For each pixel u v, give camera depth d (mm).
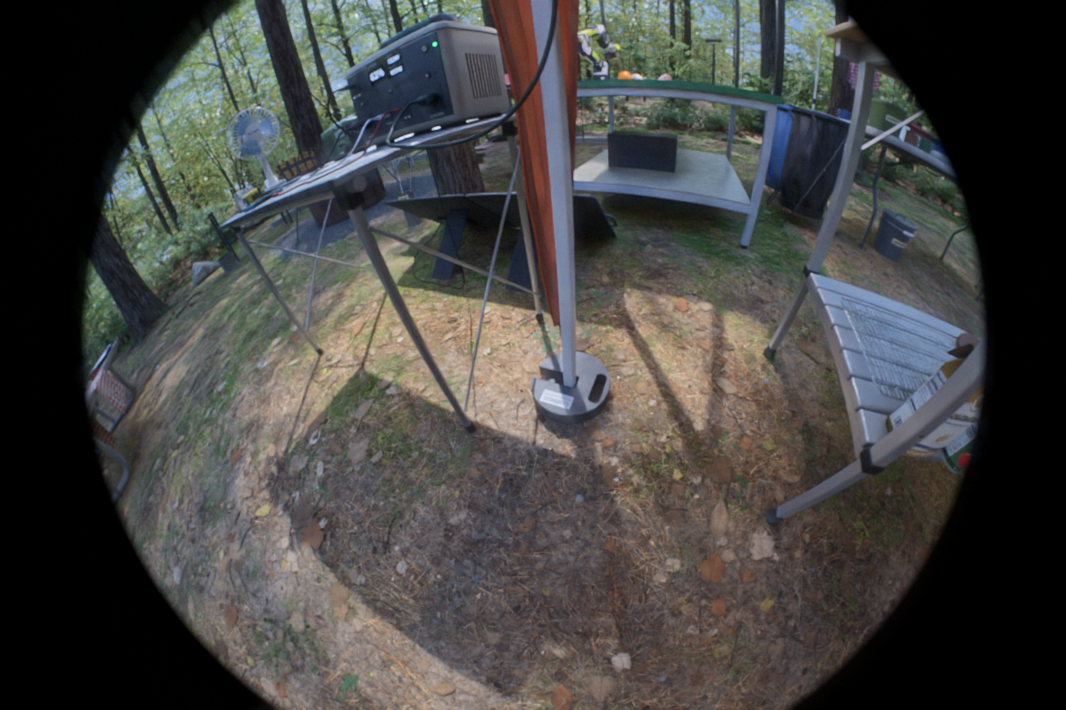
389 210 2268
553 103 285
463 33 329
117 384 691
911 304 737
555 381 758
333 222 2380
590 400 724
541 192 400
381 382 855
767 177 1591
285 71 2807
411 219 1777
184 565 361
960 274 806
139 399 986
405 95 402
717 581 381
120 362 1682
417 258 1438
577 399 683
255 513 539
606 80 917
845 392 324
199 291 2334
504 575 460
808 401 596
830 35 189
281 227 3269
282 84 2966
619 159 1444
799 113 931
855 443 266
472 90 408
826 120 808
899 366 295
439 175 1774
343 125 582
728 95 752
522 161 342
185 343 1390
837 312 408
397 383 847
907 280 860
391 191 2881
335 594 415
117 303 1540
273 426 767
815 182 1031
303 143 3895
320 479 628
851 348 345
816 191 1078
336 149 660
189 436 744
